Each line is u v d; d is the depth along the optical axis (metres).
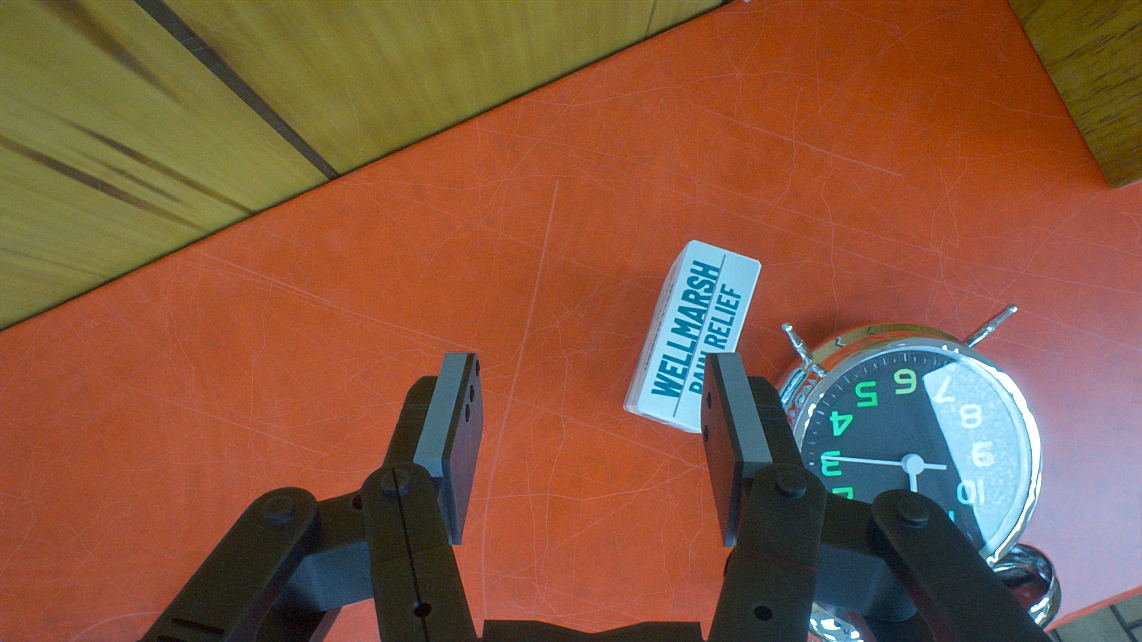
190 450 0.351
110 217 0.311
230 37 0.239
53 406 0.354
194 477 0.349
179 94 0.255
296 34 0.253
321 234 0.361
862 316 0.353
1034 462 0.302
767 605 0.098
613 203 0.361
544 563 0.343
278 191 0.358
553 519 0.345
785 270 0.356
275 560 0.112
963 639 0.099
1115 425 0.346
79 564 0.345
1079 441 0.345
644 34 0.372
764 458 0.131
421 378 0.160
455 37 0.299
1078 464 0.344
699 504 0.345
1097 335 0.350
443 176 0.364
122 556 0.345
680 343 0.267
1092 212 0.357
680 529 0.343
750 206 0.360
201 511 0.347
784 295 0.355
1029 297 0.353
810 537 0.115
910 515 0.116
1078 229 0.356
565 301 0.356
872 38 0.368
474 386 0.160
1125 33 0.318
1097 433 0.345
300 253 0.360
